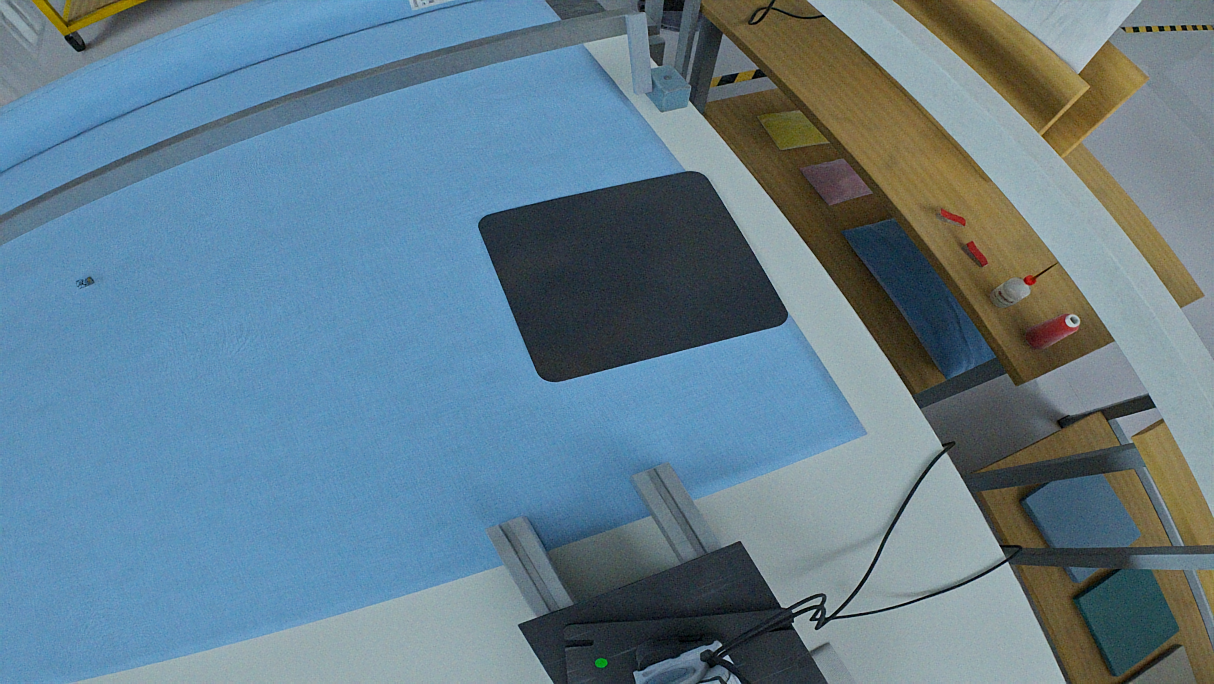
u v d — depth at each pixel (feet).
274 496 2.206
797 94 3.749
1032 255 3.399
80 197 2.092
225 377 2.348
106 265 2.514
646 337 2.397
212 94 2.836
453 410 2.314
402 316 2.429
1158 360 2.000
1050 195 2.149
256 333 2.406
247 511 2.186
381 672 2.015
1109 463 2.857
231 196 2.618
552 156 2.669
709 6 4.033
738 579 1.984
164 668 1.985
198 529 2.160
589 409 2.318
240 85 2.850
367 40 2.936
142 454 2.245
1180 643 3.932
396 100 2.783
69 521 2.151
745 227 2.563
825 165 5.157
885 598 2.104
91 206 2.619
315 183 2.632
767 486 2.235
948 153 3.626
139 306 2.447
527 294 2.449
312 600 2.090
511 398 2.329
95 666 1.967
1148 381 2.086
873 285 4.968
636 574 2.138
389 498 2.211
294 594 2.095
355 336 2.403
